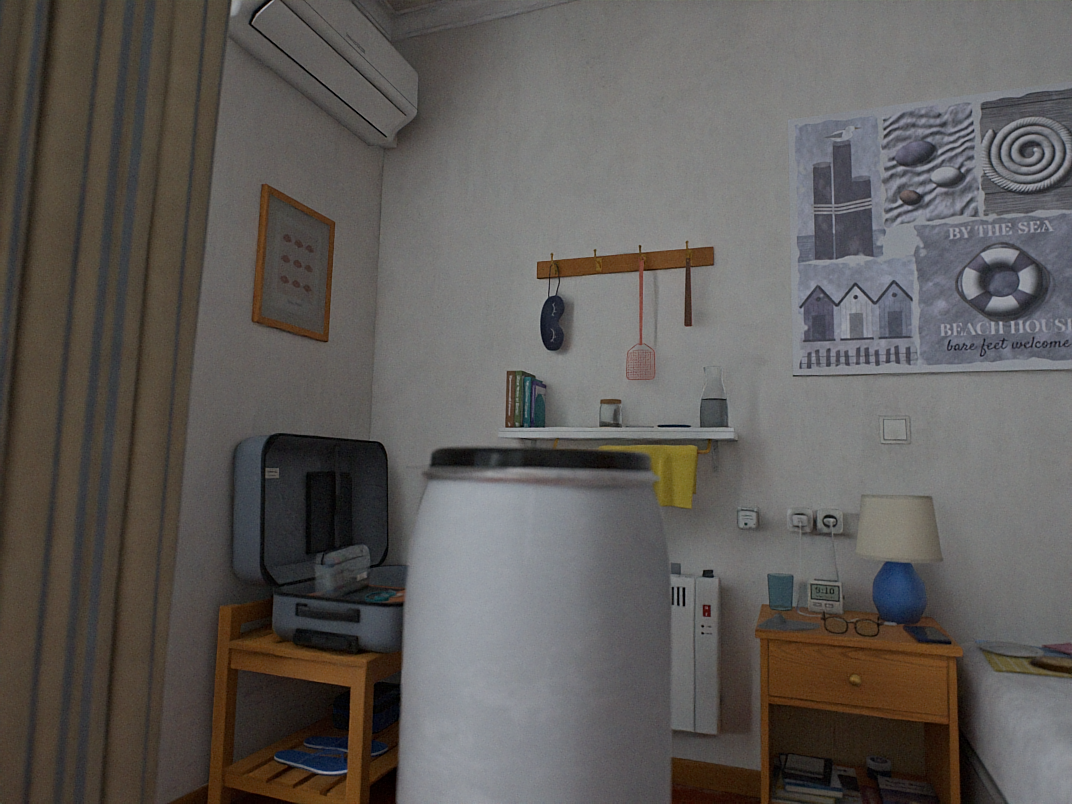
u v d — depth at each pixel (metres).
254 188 2.070
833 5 2.197
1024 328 1.904
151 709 1.239
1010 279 1.928
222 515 1.935
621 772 1.099
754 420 2.144
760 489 2.116
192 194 1.346
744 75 2.272
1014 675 1.527
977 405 1.941
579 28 2.498
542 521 1.119
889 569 1.837
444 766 1.105
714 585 2.042
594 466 1.167
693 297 2.251
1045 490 1.863
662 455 2.038
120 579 1.199
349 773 1.681
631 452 1.232
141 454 1.229
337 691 2.403
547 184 2.475
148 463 1.238
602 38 2.463
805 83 2.201
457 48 2.670
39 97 1.075
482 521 1.138
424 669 1.159
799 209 2.145
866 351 2.037
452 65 2.669
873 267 2.054
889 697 1.611
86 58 1.128
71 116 1.102
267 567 2.059
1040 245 1.911
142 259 1.236
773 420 2.125
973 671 1.631
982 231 1.965
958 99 2.022
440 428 2.516
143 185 1.234
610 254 2.365
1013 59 2.002
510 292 2.479
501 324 2.477
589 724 1.082
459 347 2.525
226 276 1.963
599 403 2.321
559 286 2.416
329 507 2.319
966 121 2.009
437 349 2.556
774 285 2.167
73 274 1.109
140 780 1.212
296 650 1.769
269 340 2.121
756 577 2.093
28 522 1.029
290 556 2.156
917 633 1.659
